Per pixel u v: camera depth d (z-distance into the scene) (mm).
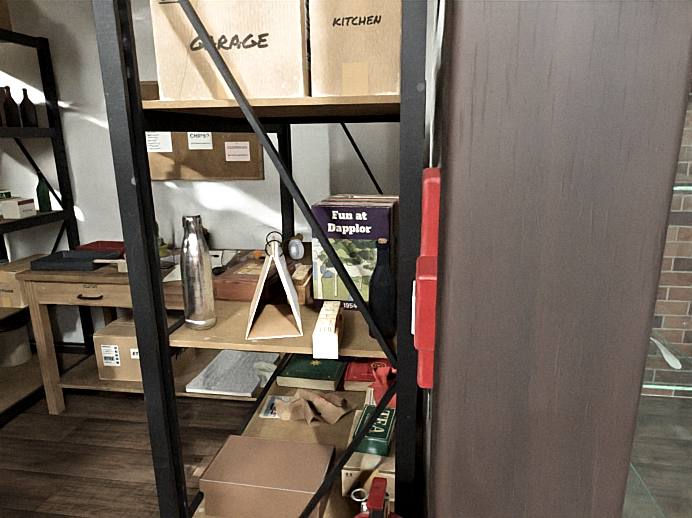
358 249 1186
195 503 1272
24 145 3116
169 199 3060
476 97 321
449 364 372
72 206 3118
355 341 1046
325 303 1085
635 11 295
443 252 356
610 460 372
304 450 1308
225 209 3020
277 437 1548
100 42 862
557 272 342
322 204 1210
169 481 1091
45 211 3010
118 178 923
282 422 1629
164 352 1070
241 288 1294
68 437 2571
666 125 308
